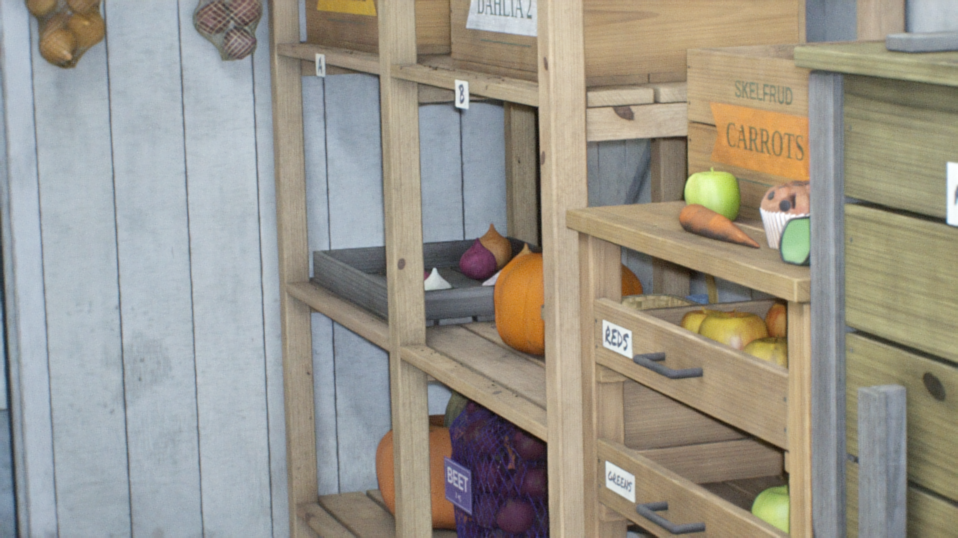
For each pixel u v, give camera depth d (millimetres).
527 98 2957
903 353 2094
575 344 2924
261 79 4222
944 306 2019
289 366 4228
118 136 4156
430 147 4336
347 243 4310
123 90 4148
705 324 2662
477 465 3755
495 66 3228
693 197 2675
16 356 4185
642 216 2761
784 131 2613
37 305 4150
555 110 2876
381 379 4364
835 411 2205
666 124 2928
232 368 4274
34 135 4111
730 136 2747
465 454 3796
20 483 4216
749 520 2454
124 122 4156
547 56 2874
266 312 4280
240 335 4271
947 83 1939
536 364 3424
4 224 4149
